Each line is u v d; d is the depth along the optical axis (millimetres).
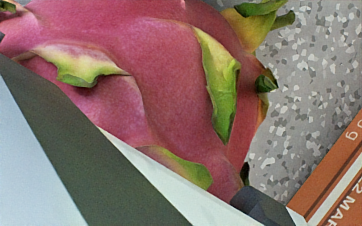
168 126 130
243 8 183
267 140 238
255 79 171
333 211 230
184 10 150
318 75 241
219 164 139
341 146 248
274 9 181
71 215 55
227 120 136
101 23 135
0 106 65
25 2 190
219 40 156
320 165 249
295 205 245
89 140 50
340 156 245
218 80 140
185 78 136
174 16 146
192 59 139
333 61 243
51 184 58
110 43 131
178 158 120
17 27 136
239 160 156
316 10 235
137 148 118
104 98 122
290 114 240
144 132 124
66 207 56
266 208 129
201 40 140
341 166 241
